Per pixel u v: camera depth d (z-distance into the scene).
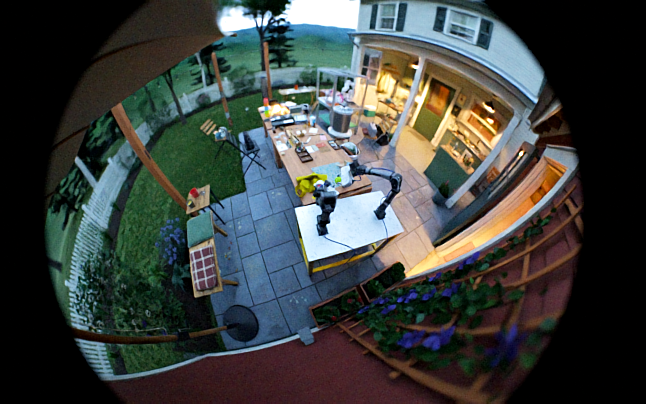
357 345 0.571
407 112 2.372
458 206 2.343
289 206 2.179
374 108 3.880
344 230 1.156
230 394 0.269
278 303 1.495
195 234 1.356
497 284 0.194
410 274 1.668
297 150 1.696
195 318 1.216
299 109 2.309
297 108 2.274
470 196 2.556
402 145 3.318
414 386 0.144
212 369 0.547
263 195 2.272
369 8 1.891
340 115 2.248
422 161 3.029
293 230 1.983
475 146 2.250
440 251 1.730
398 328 0.488
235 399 0.238
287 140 1.820
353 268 1.736
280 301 1.505
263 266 1.711
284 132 1.956
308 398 0.248
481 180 2.440
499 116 1.202
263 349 1.022
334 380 0.324
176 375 0.322
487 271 0.314
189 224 1.415
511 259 0.207
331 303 1.295
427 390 0.105
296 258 1.786
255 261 1.737
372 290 1.258
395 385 0.182
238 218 2.044
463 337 0.186
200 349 1.025
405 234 1.989
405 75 3.010
